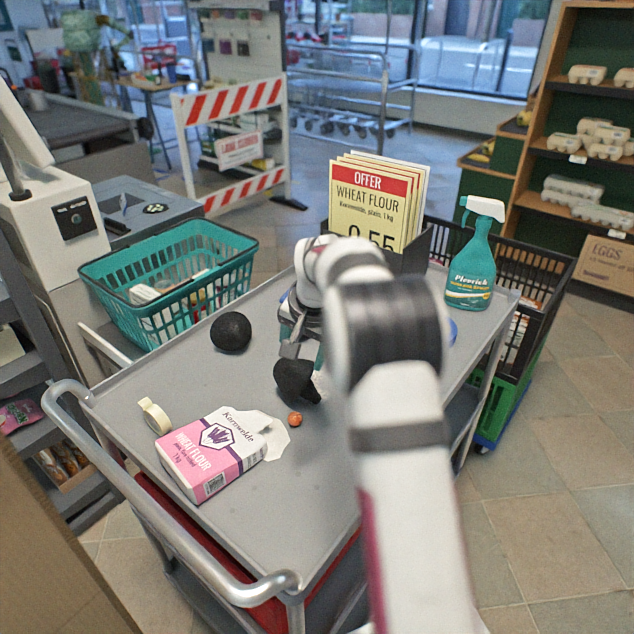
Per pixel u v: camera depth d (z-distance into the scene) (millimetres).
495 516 1520
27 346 1212
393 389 232
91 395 803
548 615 1275
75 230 1210
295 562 593
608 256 2359
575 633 1238
